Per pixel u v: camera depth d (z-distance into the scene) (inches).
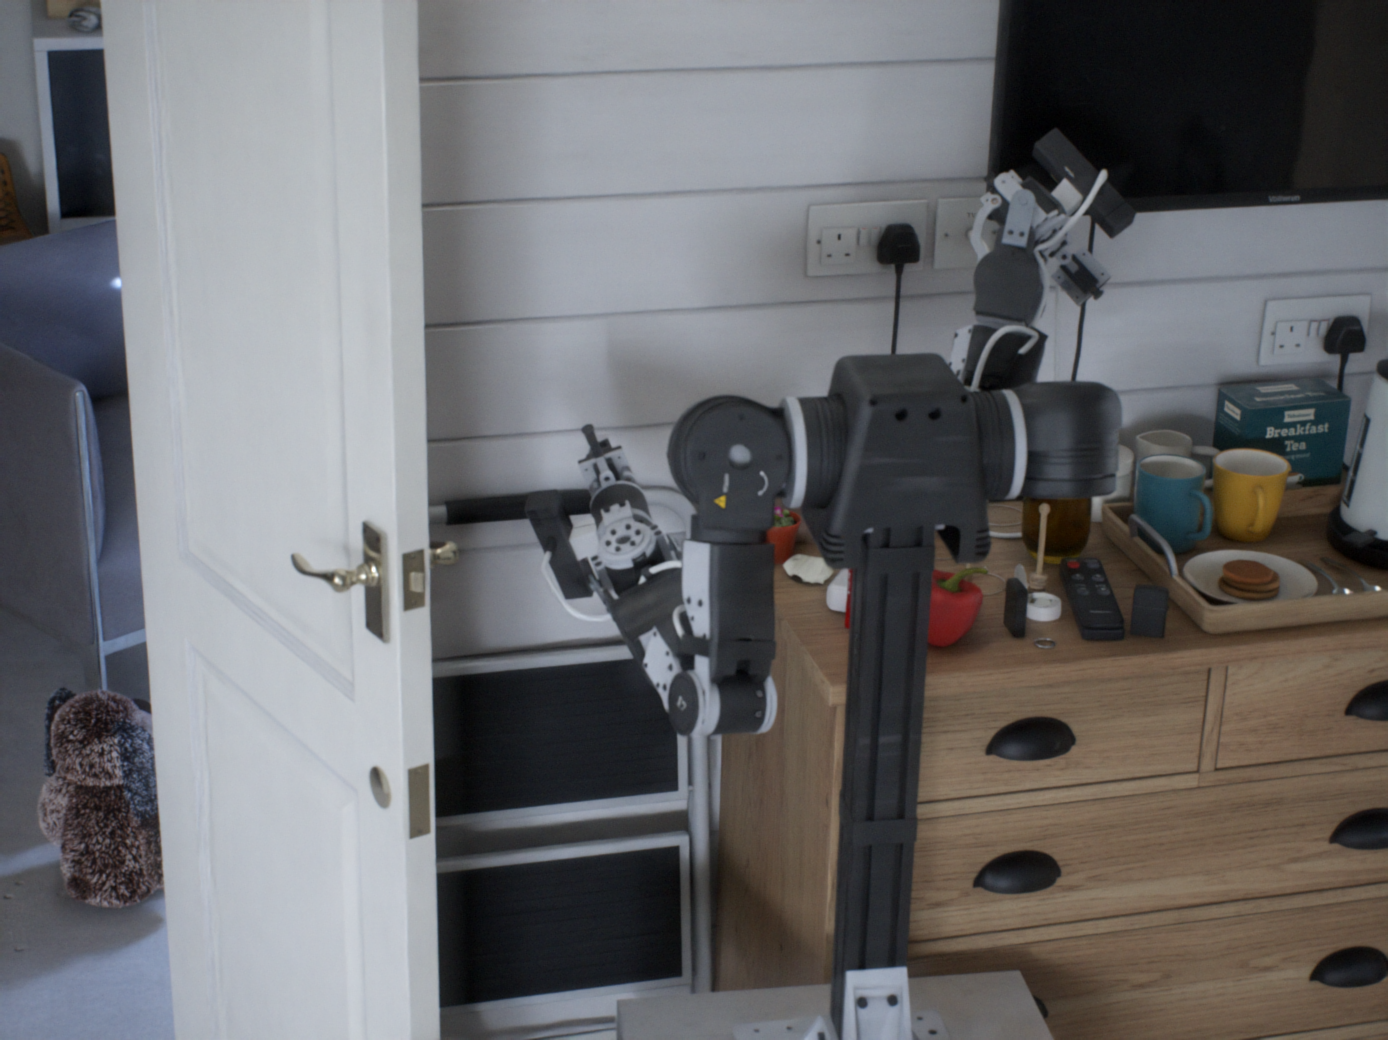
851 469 84.63
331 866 99.41
